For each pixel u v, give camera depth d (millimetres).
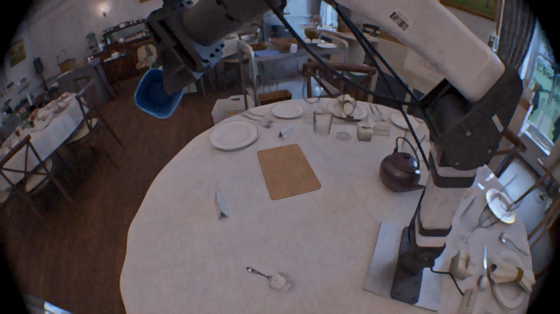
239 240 507
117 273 1053
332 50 1359
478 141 160
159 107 328
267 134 851
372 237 496
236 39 2680
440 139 177
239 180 665
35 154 922
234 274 439
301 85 1782
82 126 1613
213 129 865
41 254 1001
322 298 393
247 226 539
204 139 841
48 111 1402
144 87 283
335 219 546
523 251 353
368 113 940
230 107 2323
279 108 1005
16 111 2103
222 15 189
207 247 491
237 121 907
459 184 211
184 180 669
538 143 1428
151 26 191
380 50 1496
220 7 182
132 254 459
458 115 176
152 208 579
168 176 684
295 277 433
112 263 1101
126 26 3751
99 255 1129
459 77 148
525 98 597
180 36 199
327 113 971
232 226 538
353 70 1203
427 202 276
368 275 412
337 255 468
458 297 335
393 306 359
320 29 3179
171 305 373
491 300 295
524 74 1434
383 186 624
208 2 181
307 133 848
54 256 1029
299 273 440
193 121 2446
